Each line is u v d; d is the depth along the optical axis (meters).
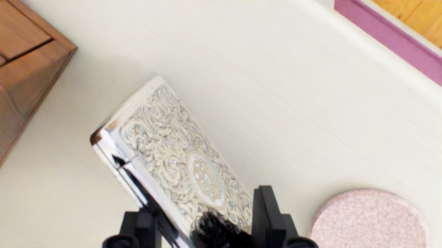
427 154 0.217
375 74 0.208
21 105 0.214
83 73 0.239
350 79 0.211
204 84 0.227
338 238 0.240
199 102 0.231
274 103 0.223
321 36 0.206
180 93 0.232
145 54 0.227
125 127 0.180
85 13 0.226
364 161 0.225
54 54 0.212
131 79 0.234
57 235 0.286
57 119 0.253
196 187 0.198
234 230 0.207
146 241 0.172
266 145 0.233
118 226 0.273
